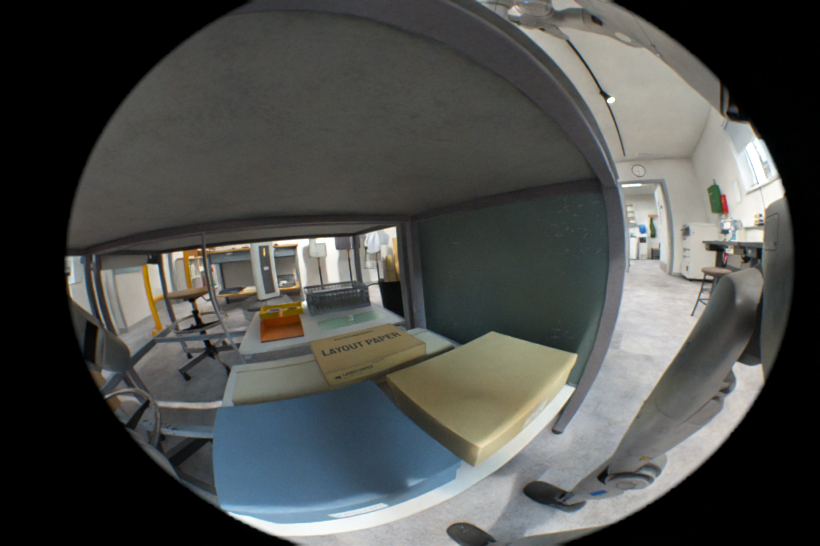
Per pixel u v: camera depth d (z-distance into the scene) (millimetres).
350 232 1502
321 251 2635
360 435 193
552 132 177
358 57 66
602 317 336
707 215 1204
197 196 215
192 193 194
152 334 598
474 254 709
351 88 103
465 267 752
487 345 493
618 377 556
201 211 300
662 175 1838
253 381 338
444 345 636
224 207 333
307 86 85
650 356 589
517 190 479
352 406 265
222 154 136
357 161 269
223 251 1697
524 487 173
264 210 459
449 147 245
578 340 434
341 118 148
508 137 207
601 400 462
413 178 380
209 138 94
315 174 292
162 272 623
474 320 746
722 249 666
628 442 68
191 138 75
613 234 307
